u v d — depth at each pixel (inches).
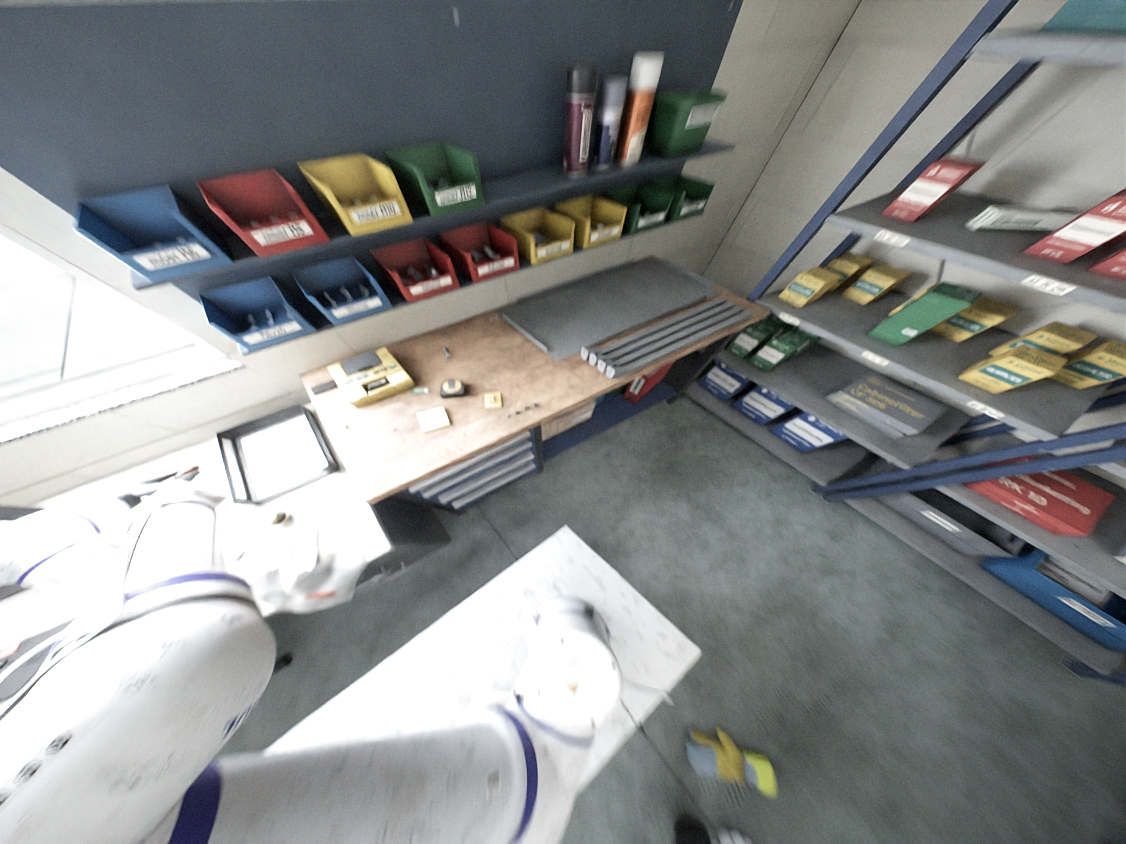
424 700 27.57
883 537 57.21
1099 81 28.83
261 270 27.77
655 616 30.97
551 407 35.60
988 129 34.40
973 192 37.61
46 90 16.37
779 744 41.81
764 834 37.40
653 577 53.96
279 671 47.26
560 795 17.89
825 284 41.96
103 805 7.08
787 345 50.51
